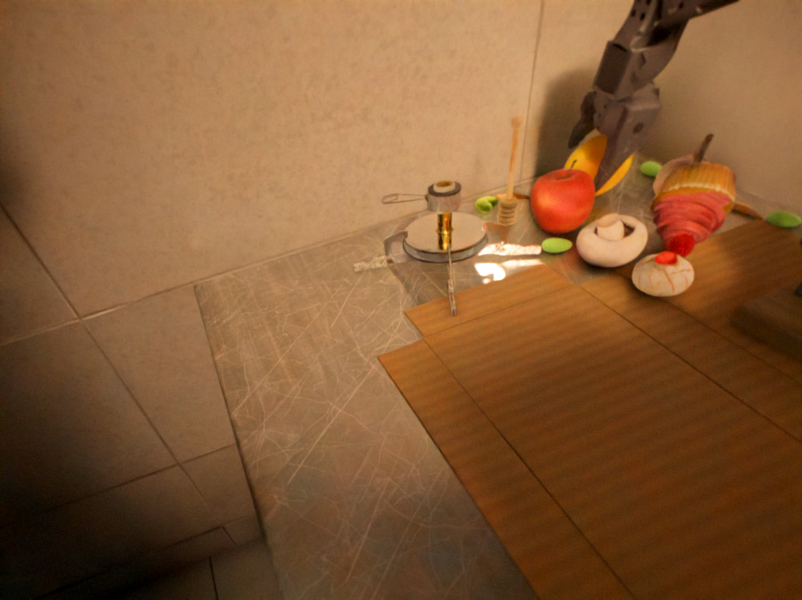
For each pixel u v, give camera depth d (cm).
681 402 33.5
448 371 38.8
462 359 39.6
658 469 30.2
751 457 29.9
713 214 42.1
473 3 48.9
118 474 75.4
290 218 57.4
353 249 54.7
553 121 60.8
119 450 72.2
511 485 30.9
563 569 26.8
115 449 71.8
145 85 44.1
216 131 48.5
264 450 36.1
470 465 32.4
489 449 33.1
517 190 59.2
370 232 56.9
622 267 45.5
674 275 40.0
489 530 29.3
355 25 46.6
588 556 27.1
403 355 40.9
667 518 28.0
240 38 44.2
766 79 47.6
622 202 53.8
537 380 36.8
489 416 35.1
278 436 36.9
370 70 49.7
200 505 87.6
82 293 54.7
